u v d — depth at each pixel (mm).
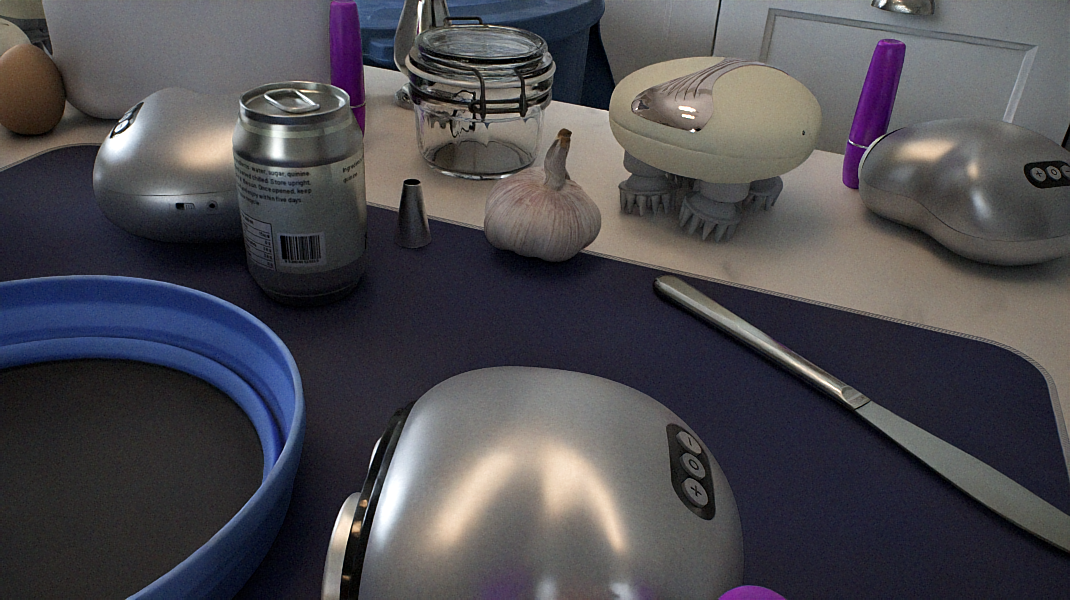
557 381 250
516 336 376
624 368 360
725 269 445
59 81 536
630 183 485
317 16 537
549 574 206
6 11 631
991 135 457
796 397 350
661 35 1639
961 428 338
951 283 445
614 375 356
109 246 424
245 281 403
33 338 336
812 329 394
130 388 326
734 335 378
